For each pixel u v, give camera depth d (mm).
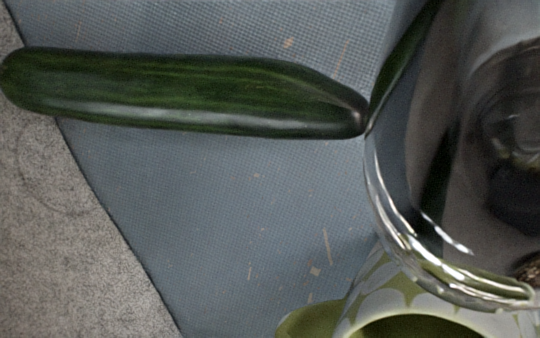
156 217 445
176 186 434
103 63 389
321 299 430
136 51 414
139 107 380
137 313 474
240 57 373
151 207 443
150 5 402
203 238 440
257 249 432
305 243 422
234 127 369
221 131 375
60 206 464
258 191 420
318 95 353
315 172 406
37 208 470
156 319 471
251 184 420
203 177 427
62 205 464
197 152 423
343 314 331
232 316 452
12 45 437
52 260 480
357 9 371
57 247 475
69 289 484
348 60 381
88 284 478
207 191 429
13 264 490
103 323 485
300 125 357
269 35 389
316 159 403
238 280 443
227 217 431
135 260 461
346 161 399
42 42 428
